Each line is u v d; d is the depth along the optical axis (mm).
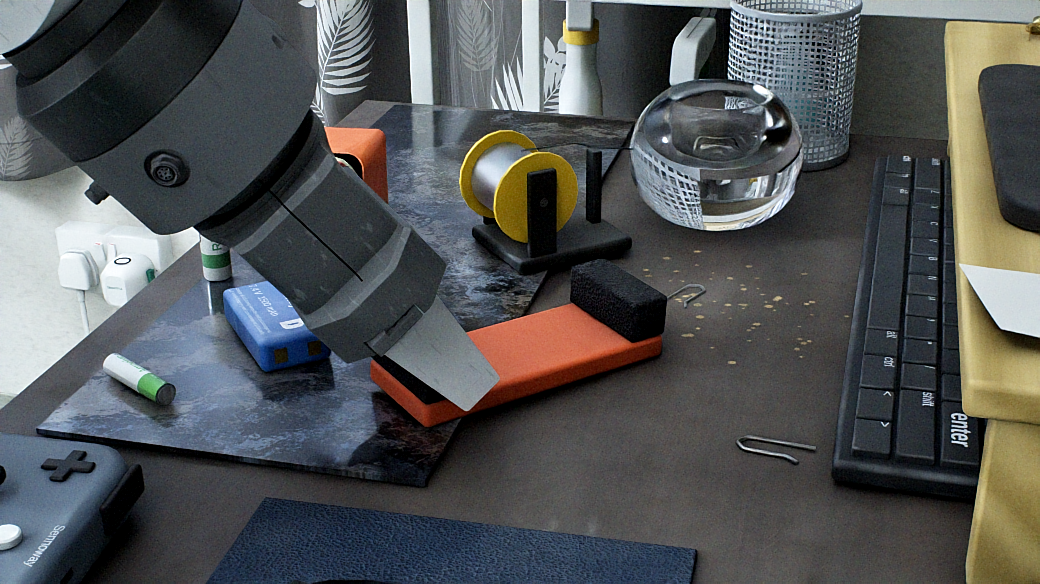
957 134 674
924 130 1476
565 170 723
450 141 920
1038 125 647
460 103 1537
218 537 525
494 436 589
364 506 543
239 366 640
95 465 524
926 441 551
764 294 711
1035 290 505
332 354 650
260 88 492
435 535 519
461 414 592
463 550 511
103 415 601
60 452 533
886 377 598
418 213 807
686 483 554
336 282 523
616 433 589
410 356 556
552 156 716
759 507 538
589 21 1232
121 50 463
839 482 553
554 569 499
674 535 522
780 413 603
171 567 509
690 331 674
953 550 511
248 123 490
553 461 570
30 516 494
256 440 581
